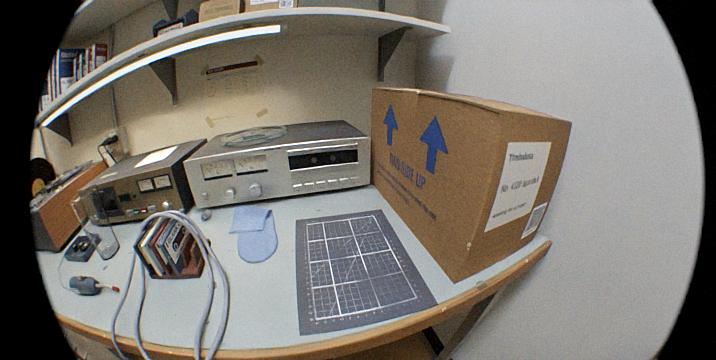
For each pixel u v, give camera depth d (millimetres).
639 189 149
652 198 121
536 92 340
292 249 338
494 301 443
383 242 358
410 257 328
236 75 574
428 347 781
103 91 331
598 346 168
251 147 421
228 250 318
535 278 384
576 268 278
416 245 354
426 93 283
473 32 454
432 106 276
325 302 248
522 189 235
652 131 110
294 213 434
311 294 258
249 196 442
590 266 245
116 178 280
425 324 239
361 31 563
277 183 453
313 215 430
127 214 306
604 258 215
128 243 268
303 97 690
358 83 730
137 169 328
